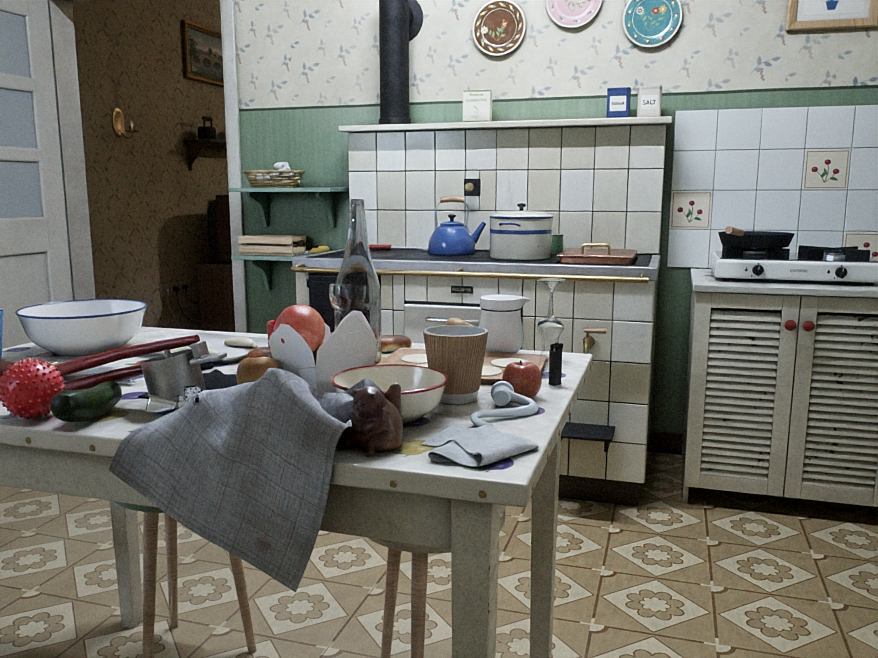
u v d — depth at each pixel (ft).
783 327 8.300
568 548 7.887
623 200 9.907
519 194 10.296
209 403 3.421
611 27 10.003
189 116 17.127
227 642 6.258
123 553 6.340
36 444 3.601
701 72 9.774
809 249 8.594
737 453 8.687
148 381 3.814
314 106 11.426
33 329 5.002
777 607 6.767
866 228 9.498
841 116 9.372
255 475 3.254
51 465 3.895
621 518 8.604
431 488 3.023
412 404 3.521
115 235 15.064
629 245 9.980
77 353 5.131
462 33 10.591
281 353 4.116
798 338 8.274
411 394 3.493
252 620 6.578
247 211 12.062
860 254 8.495
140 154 15.636
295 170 11.196
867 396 8.176
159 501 3.412
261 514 3.275
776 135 9.622
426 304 9.126
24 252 12.350
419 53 10.818
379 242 11.015
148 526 5.542
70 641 6.276
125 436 3.476
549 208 10.206
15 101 12.079
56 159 12.828
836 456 8.372
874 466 8.278
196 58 17.201
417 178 10.683
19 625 6.508
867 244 9.523
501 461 3.148
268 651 6.135
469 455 3.178
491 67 10.552
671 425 10.649
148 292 16.109
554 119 10.418
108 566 7.527
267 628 6.457
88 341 5.037
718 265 8.669
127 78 15.149
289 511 3.227
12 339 12.298
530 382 4.010
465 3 10.510
